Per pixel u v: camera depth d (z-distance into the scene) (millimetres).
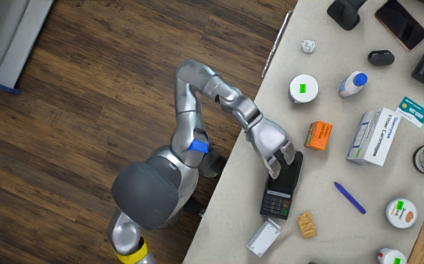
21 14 2197
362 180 1359
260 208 1337
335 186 1360
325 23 1385
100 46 2314
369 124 1256
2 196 2287
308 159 1366
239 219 1362
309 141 1291
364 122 1316
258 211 1362
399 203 1324
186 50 2302
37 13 2219
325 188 1360
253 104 1139
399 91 1370
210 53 2299
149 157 1161
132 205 953
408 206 1323
